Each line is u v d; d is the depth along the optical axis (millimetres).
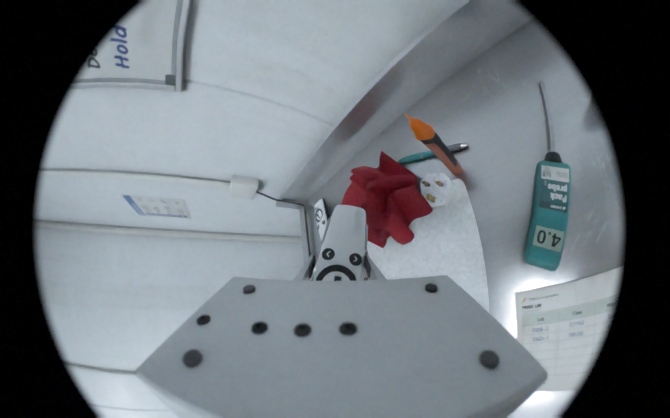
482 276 174
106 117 137
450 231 219
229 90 226
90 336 281
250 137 349
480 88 157
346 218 192
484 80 147
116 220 487
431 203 228
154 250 670
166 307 627
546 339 84
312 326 52
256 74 211
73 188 204
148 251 646
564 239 79
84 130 117
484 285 170
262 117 304
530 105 102
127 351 402
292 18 133
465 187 200
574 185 74
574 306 65
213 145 339
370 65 221
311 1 112
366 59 209
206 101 229
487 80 143
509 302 139
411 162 281
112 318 409
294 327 50
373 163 361
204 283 795
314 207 527
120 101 133
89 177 222
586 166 57
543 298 101
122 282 506
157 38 83
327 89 266
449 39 130
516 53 88
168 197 476
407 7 113
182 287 715
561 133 76
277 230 1023
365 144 377
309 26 149
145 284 590
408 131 283
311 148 424
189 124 261
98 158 198
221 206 630
